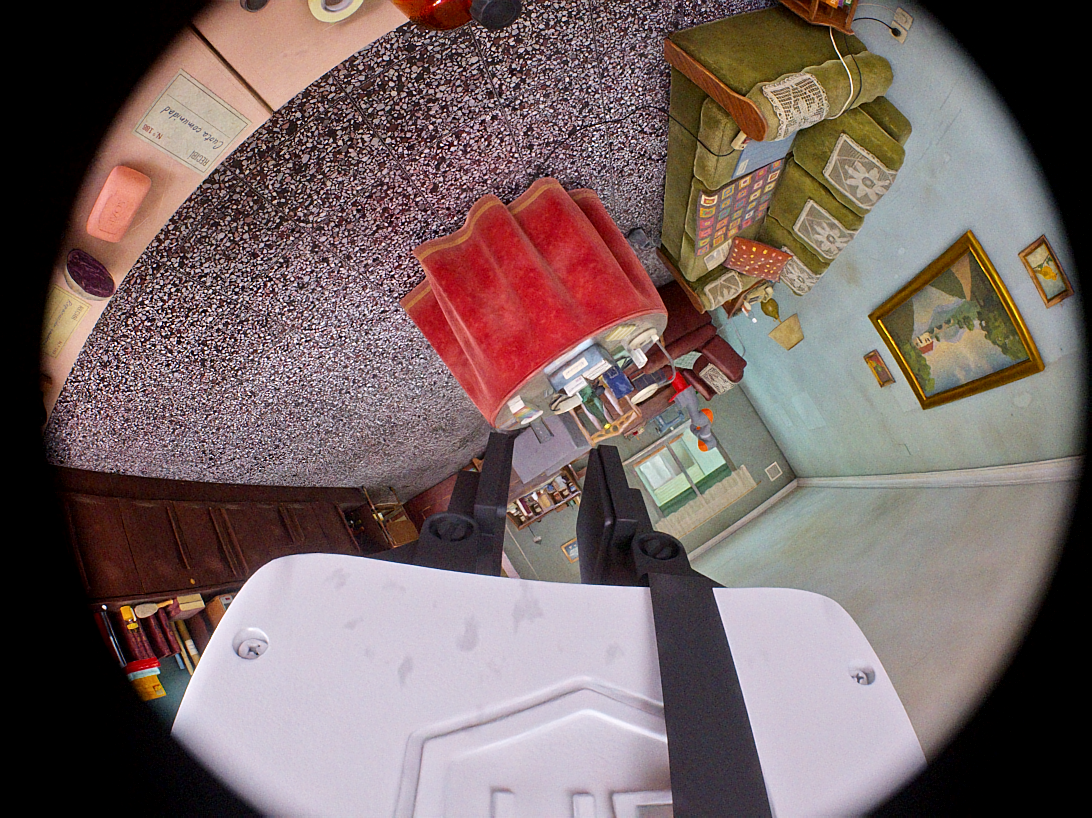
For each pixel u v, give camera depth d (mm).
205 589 1849
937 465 2555
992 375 1662
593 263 1809
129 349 1197
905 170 1619
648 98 1779
